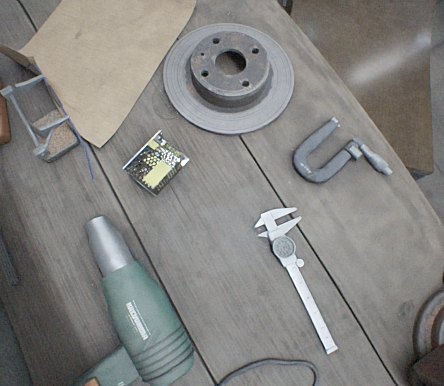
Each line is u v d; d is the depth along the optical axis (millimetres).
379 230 461
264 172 477
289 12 1454
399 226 464
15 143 467
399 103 1028
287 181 473
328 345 410
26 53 504
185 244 441
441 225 468
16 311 405
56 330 402
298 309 426
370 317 427
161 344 338
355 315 429
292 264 436
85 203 449
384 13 1134
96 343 401
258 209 460
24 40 517
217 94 462
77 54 512
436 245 459
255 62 477
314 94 515
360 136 499
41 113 482
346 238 455
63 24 528
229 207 458
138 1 547
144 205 452
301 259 444
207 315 418
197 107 488
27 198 446
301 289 428
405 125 1007
